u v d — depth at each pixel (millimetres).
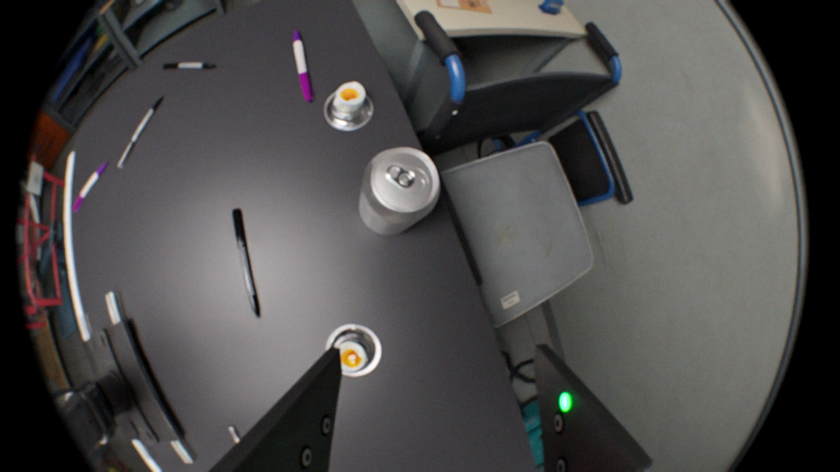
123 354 228
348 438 313
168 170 293
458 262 362
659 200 575
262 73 331
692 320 521
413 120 1010
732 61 147
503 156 744
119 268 262
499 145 1080
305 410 69
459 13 465
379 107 359
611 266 832
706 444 315
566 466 55
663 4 259
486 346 360
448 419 341
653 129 514
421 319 346
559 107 657
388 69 1011
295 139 334
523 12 506
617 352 883
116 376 207
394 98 365
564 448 60
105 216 258
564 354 1256
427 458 330
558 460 61
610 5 419
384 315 338
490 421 352
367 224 321
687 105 378
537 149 768
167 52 294
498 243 703
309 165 335
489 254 703
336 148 344
